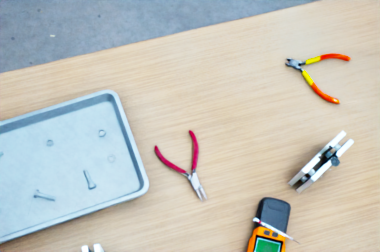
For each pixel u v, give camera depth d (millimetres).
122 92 1085
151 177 1041
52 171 1033
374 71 1127
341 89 1112
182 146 1061
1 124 1023
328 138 1082
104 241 1004
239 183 1047
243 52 1123
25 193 1019
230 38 1130
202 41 1125
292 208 1039
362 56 1135
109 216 1017
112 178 1036
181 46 1120
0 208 1005
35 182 1026
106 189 1029
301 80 1113
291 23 1148
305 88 1109
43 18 2053
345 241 1027
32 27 2040
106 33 2049
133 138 1061
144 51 1112
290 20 1149
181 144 1062
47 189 1023
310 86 1110
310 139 1079
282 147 1072
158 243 1008
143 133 1064
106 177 1036
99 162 1043
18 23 2042
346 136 1085
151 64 1105
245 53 1123
